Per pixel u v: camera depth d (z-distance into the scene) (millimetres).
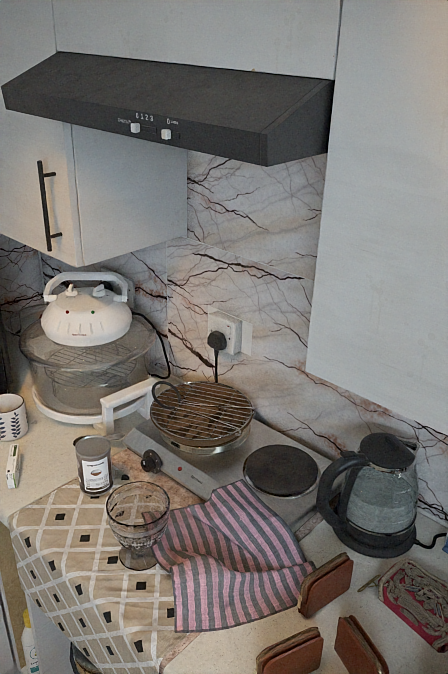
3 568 1572
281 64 802
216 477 1311
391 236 777
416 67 685
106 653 1135
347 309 862
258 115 744
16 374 1761
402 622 1074
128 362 1622
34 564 1240
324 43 751
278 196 1291
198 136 783
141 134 856
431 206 728
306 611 1057
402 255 775
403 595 1077
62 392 1685
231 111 770
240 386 1581
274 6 780
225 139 753
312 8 746
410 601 1067
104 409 1461
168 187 1426
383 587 1099
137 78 924
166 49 929
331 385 1368
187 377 1723
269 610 1087
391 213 766
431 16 657
